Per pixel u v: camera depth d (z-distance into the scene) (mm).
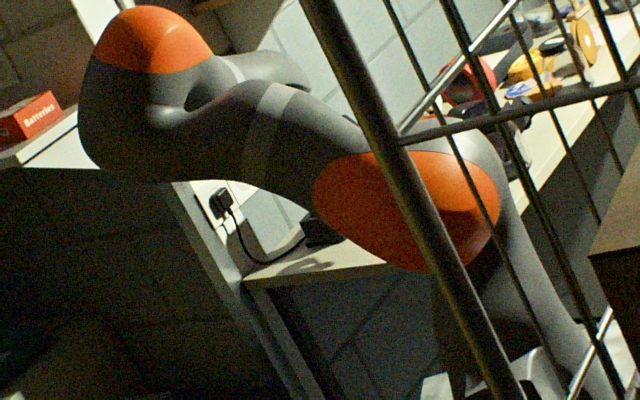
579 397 1395
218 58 1606
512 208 1408
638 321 807
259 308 2223
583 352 1410
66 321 2551
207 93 1526
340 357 2382
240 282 2194
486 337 823
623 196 854
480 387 1337
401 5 2715
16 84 2205
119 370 2488
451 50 2845
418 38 2746
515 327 1360
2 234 2548
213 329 2283
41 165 1986
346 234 1332
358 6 2588
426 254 804
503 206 1381
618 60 659
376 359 2469
